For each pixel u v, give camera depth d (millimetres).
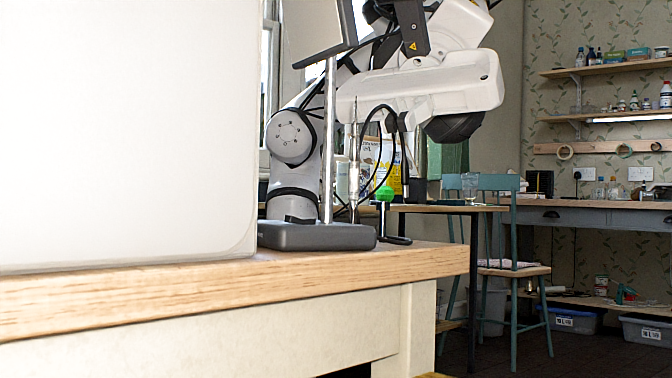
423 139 3634
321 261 461
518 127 4547
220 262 403
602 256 4187
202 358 422
